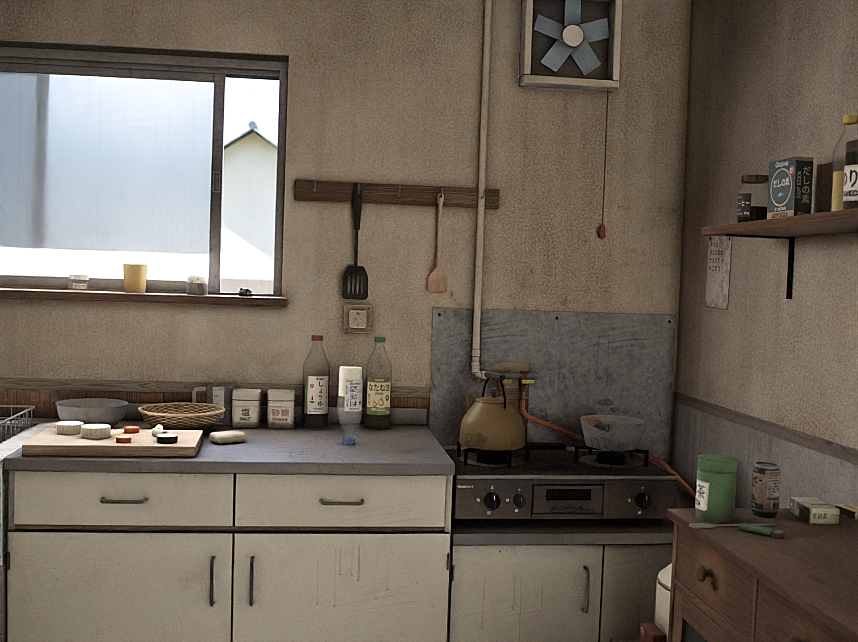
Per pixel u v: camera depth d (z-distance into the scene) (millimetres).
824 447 2051
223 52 2706
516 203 2828
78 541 2144
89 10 2638
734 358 2515
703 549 1694
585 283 2869
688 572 1757
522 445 2461
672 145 2883
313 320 2767
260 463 2172
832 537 1655
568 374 2873
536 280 2848
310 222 2751
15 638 2136
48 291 2587
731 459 1750
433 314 2809
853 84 1975
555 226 2848
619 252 2878
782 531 1646
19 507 2122
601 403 2892
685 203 2880
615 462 2509
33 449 2126
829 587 1370
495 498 2300
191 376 2728
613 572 2338
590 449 2538
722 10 2642
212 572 2154
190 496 2172
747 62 2479
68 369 2681
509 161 2819
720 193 2631
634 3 2845
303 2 2715
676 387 2912
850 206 1733
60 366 2678
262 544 2200
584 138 2845
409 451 2369
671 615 1821
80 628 2154
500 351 2841
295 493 2204
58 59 2668
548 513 2356
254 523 2195
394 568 2244
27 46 2688
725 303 2576
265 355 2753
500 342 2840
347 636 2238
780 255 2278
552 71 2815
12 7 2609
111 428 2492
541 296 2853
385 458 2265
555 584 2320
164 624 2179
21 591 2132
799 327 2178
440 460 2264
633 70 2855
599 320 2877
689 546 1757
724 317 2584
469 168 2804
